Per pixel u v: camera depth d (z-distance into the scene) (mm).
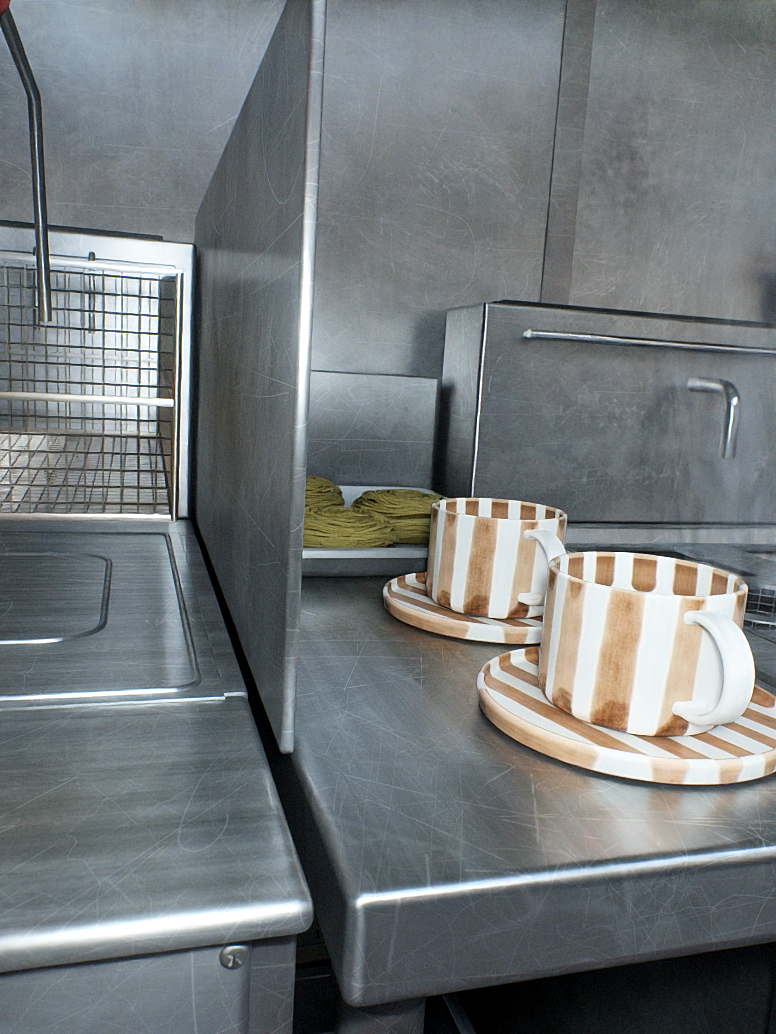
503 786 326
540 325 894
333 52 974
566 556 418
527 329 891
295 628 332
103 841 273
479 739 367
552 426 919
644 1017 590
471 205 1050
